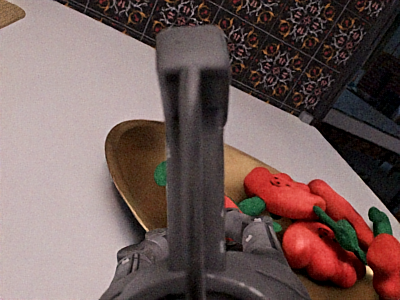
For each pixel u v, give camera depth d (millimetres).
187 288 58
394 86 6457
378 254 230
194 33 65
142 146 273
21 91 279
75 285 160
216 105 67
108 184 232
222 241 70
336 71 669
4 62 306
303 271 256
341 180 491
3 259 153
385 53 6015
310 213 257
